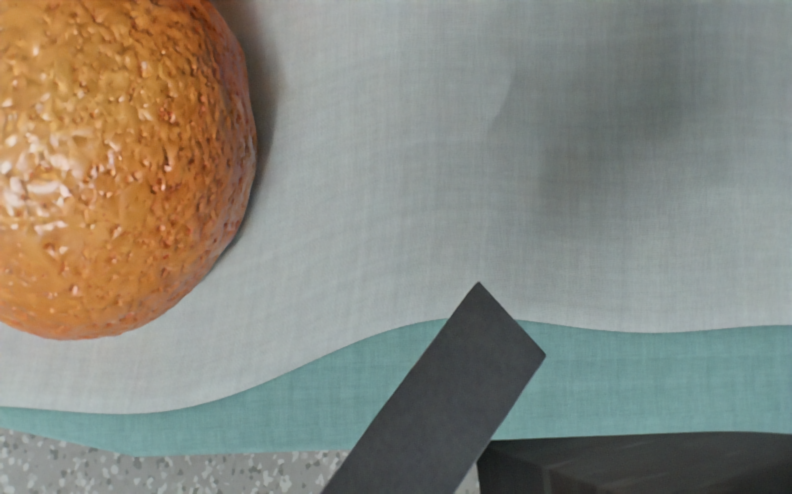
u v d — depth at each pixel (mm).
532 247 241
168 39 197
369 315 236
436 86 245
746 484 57
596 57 249
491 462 115
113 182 187
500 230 241
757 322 242
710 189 247
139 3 195
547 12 249
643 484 64
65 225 186
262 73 242
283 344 234
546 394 238
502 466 107
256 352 232
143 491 302
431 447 106
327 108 242
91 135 184
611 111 248
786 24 254
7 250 187
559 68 248
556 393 238
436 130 243
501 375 110
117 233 191
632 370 240
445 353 110
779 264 245
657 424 240
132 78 189
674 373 241
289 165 239
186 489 303
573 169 245
